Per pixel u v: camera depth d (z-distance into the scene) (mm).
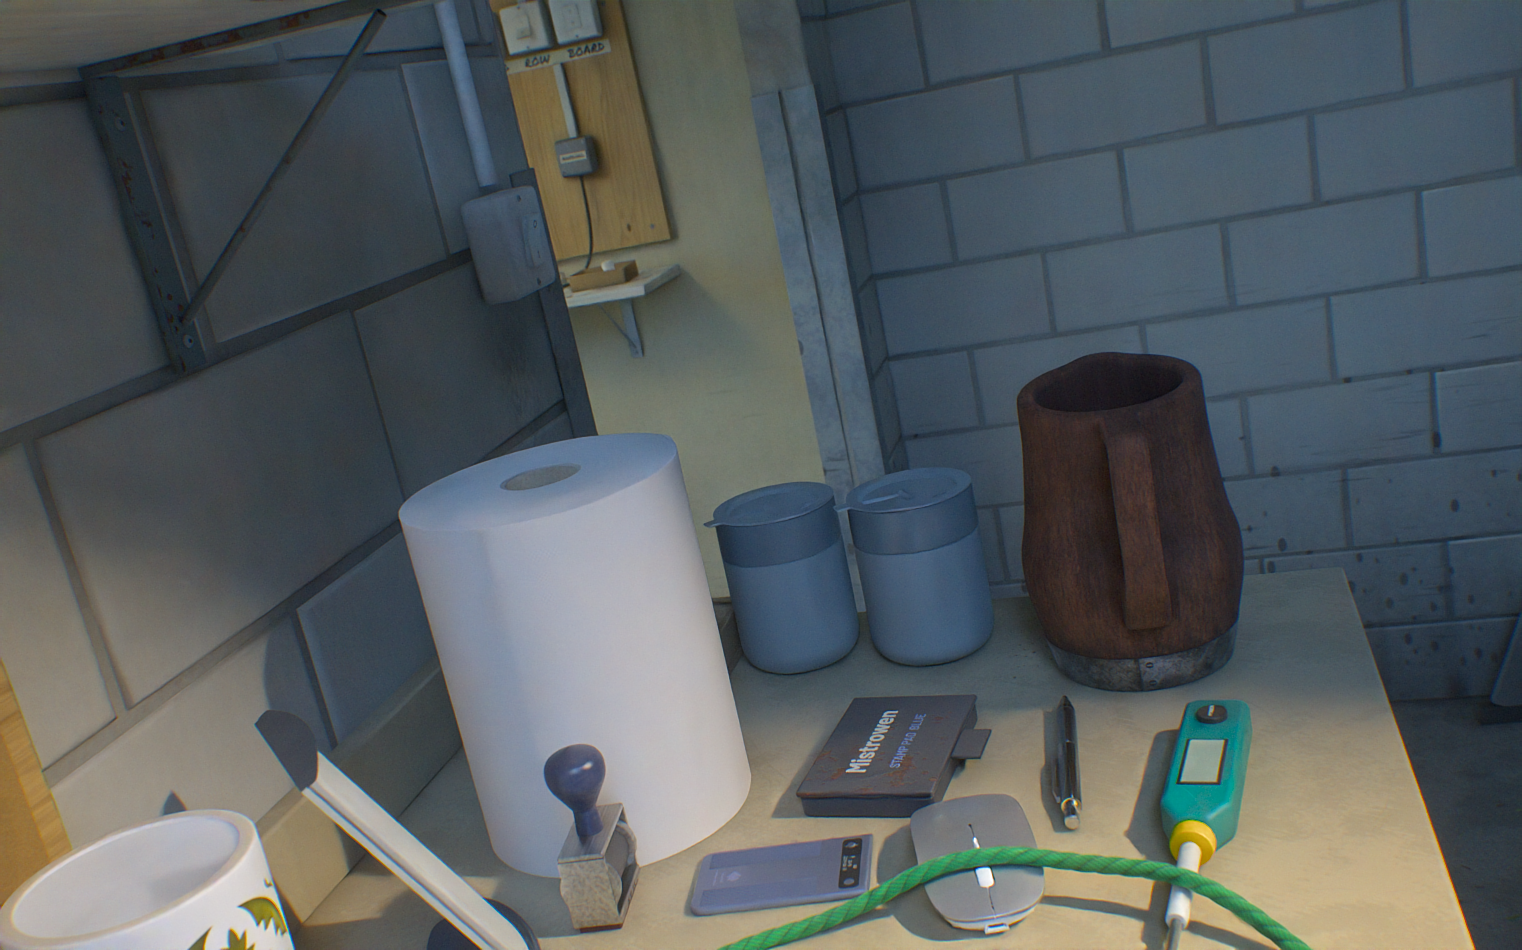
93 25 573
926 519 908
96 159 736
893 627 938
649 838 773
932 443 2636
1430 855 646
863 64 2455
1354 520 2490
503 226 1097
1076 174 2426
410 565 978
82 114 730
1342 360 2412
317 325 908
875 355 2514
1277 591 948
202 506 782
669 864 773
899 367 2605
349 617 902
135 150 751
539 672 743
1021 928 656
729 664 1003
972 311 2542
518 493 770
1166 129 2368
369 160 988
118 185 741
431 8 1101
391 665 941
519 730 758
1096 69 2366
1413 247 2332
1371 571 2512
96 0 506
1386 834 668
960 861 668
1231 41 2302
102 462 714
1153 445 808
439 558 744
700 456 2757
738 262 2618
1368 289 2372
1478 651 2508
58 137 713
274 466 846
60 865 597
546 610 734
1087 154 2414
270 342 861
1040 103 2404
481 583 735
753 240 2598
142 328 754
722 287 2640
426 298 1042
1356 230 2345
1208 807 681
